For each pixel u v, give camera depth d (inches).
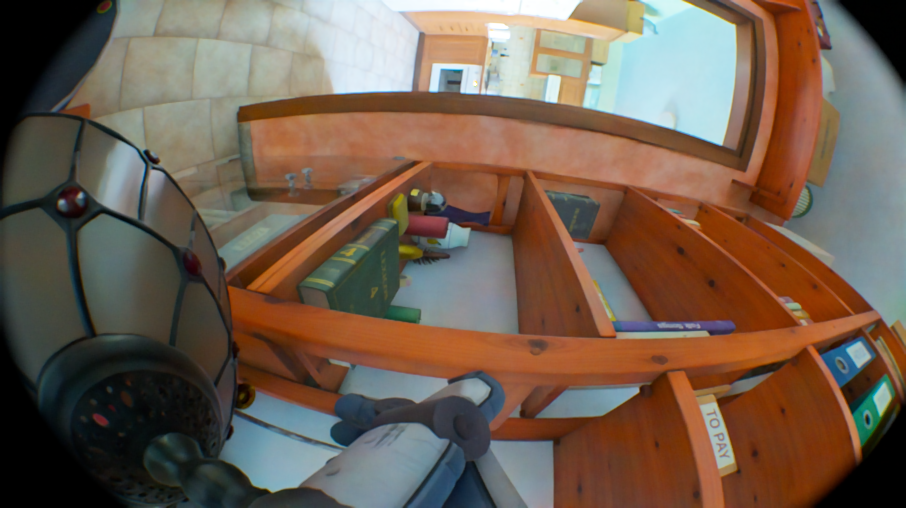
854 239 17.73
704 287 17.99
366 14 55.14
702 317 17.30
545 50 107.81
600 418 9.30
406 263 30.99
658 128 32.04
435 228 25.94
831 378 3.98
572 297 12.11
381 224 18.40
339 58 56.17
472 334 8.28
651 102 93.08
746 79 23.57
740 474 4.93
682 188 36.86
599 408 15.67
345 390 15.90
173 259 2.01
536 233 22.97
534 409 12.94
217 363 2.28
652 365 7.06
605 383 7.36
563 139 35.19
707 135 62.32
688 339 8.09
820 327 7.42
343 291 12.31
